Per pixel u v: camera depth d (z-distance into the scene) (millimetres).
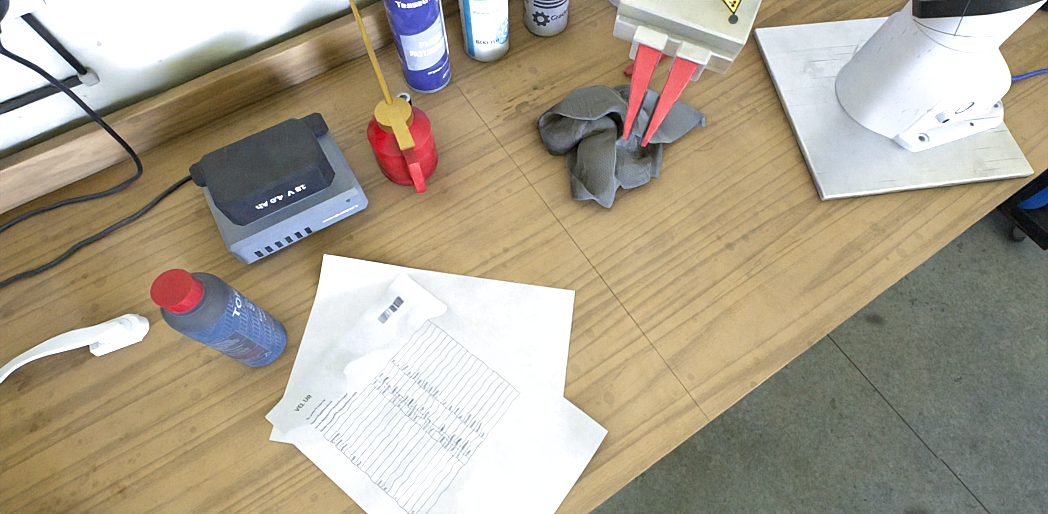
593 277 665
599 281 663
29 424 579
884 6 871
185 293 457
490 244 680
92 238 664
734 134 759
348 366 612
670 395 609
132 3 608
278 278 654
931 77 669
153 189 700
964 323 1560
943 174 727
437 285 655
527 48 815
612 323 642
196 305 472
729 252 684
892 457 1404
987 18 589
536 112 766
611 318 644
